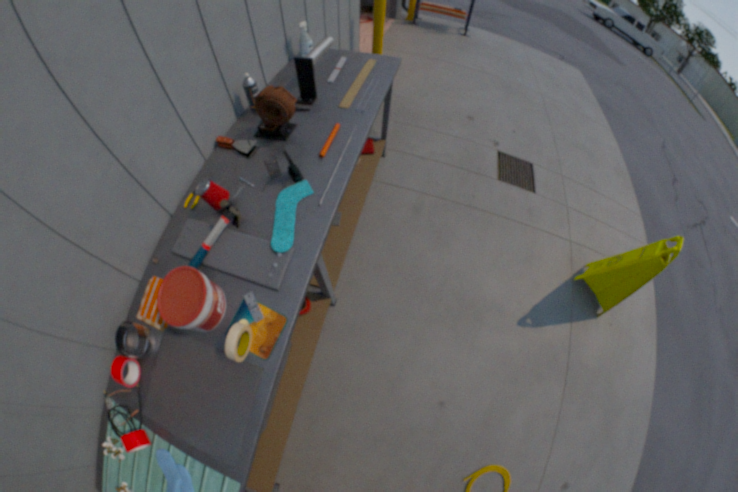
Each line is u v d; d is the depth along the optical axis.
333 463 1.349
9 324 0.273
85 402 0.549
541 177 2.221
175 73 0.689
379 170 2.156
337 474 1.320
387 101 1.683
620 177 2.354
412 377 1.570
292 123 1.121
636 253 1.291
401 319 1.709
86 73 0.358
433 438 1.418
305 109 1.162
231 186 0.995
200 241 0.888
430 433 1.432
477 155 2.272
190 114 0.860
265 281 0.840
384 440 1.415
